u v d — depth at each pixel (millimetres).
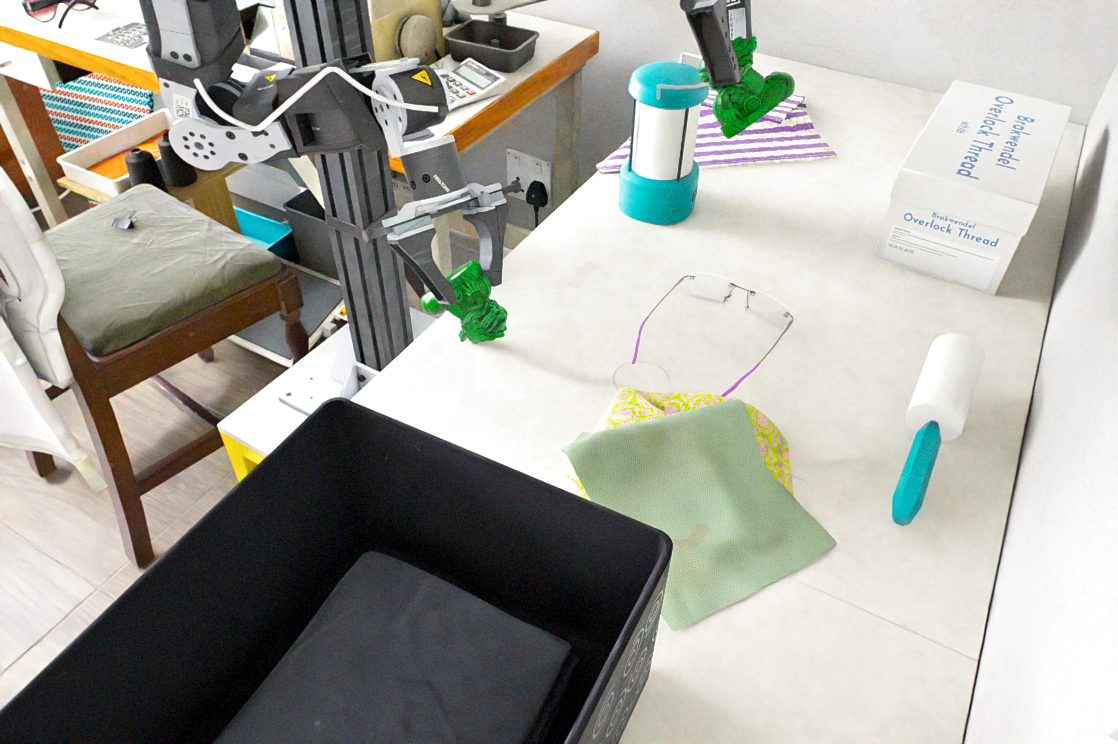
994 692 561
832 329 922
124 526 1498
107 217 1552
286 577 615
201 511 1654
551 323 919
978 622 656
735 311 942
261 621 605
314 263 2080
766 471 753
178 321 1386
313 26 839
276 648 622
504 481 556
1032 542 619
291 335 1581
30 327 1168
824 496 746
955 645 640
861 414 824
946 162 953
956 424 770
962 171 938
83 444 1778
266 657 616
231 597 562
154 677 517
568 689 603
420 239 801
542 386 844
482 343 892
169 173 1848
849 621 654
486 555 629
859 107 1342
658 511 711
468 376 853
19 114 1767
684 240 1046
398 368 860
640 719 592
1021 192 906
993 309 955
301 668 547
